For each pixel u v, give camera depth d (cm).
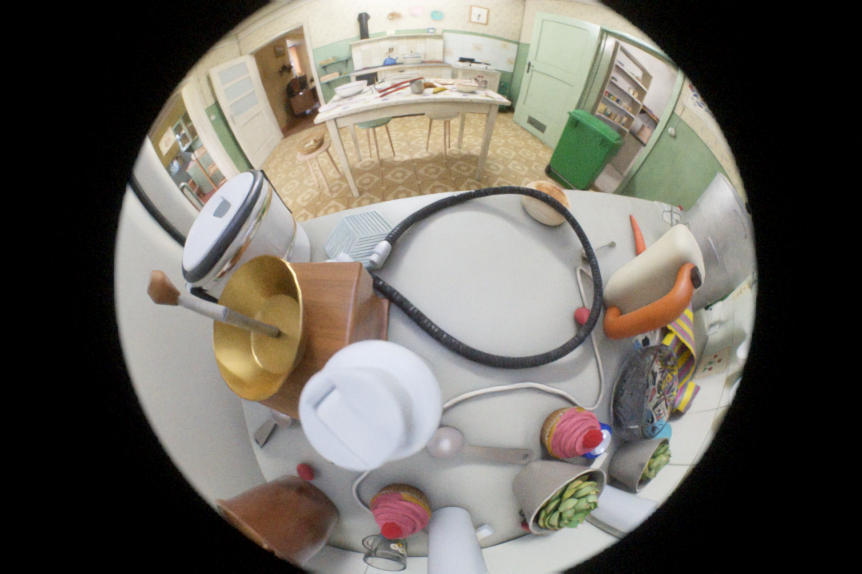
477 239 26.3
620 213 31.6
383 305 21.2
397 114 92.3
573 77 100.4
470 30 122.2
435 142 185.3
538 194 24.5
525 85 165.6
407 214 27.9
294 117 267.4
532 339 20.8
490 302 22.6
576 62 81.0
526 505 8.1
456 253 25.3
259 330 8.6
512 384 18.3
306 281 12.6
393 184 152.8
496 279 23.9
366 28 95.3
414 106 89.3
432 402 5.9
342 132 207.3
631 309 17.1
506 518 10.1
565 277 24.2
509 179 160.2
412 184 152.7
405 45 138.1
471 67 171.3
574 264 25.1
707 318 18.9
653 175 82.2
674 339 15.6
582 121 94.8
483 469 14.4
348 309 11.9
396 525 6.9
